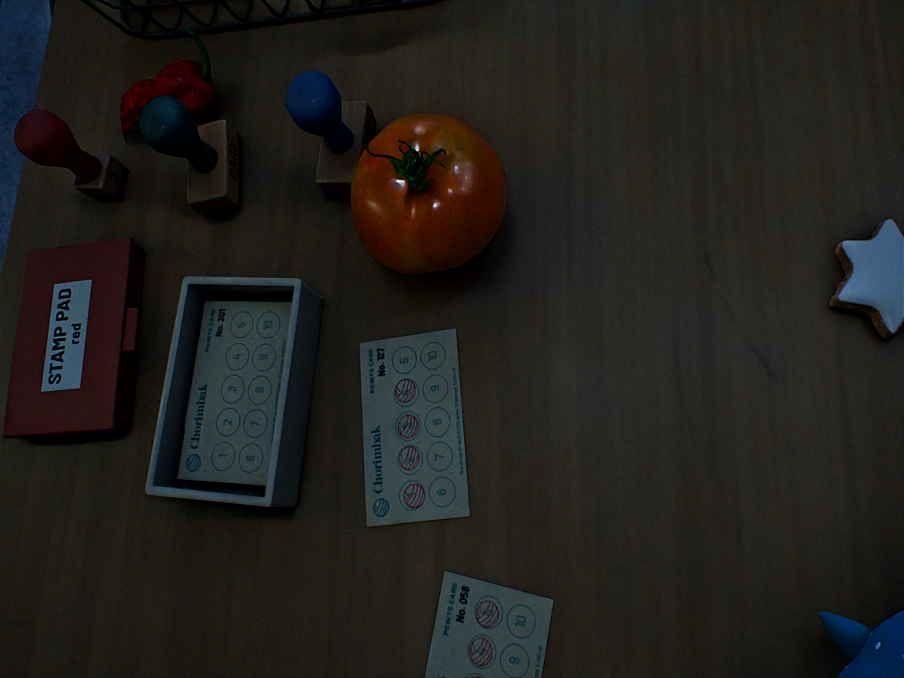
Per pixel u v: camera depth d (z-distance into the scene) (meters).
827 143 0.340
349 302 0.375
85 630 0.362
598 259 0.351
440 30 0.404
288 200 0.399
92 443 0.388
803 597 0.296
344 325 0.372
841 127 0.341
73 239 0.425
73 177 0.437
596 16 0.384
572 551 0.320
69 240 0.425
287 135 0.409
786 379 0.318
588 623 0.312
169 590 0.358
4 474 0.396
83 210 0.429
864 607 0.291
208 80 0.408
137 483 0.376
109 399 0.374
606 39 0.380
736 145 0.350
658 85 0.367
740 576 0.303
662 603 0.307
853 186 0.333
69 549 0.376
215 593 0.352
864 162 0.334
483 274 0.362
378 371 0.361
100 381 0.378
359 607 0.335
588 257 0.352
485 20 0.399
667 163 0.355
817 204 0.334
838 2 0.356
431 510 0.338
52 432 0.377
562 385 0.340
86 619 0.364
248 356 0.361
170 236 0.410
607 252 0.351
